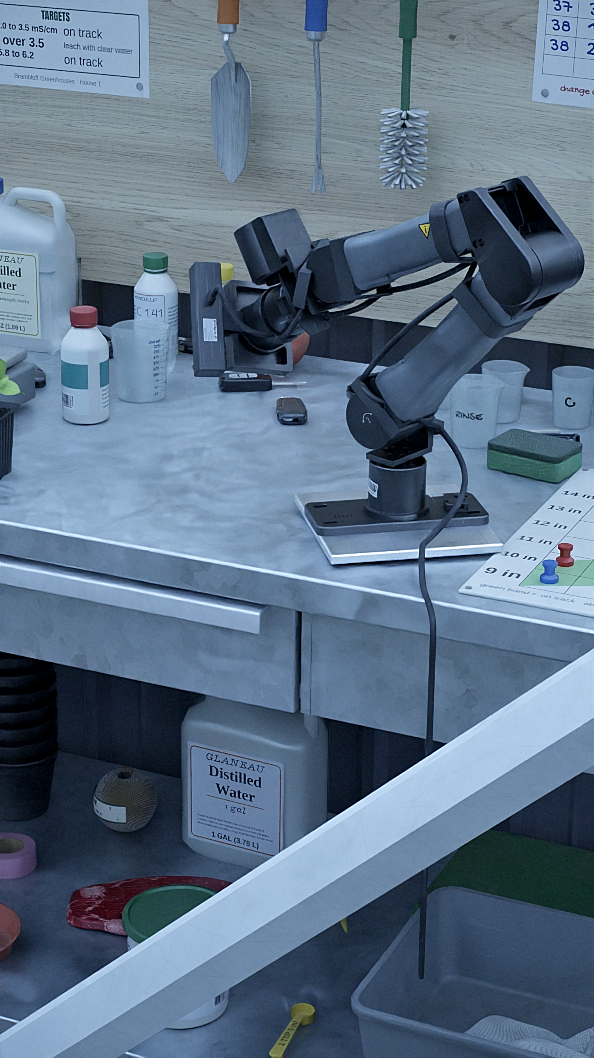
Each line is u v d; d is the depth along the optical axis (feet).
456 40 9.125
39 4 9.867
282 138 9.593
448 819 0.883
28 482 8.348
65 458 8.595
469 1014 8.951
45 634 8.192
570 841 10.480
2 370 8.192
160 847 10.180
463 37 9.109
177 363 9.731
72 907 9.591
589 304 9.261
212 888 9.740
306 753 9.745
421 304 9.577
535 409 9.198
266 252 7.866
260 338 8.083
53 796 10.617
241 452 8.678
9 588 8.192
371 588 7.451
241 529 7.930
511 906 9.017
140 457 8.614
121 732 11.382
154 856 10.104
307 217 9.667
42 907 9.690
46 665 10.173
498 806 0.876
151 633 7.993
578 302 9.278
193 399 9.275
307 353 10.222
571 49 8.936
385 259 7.514
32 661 10.071
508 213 7.333
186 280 10.018
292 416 8.963
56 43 9.895
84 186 10.078
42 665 10.139
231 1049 8.730
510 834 10.110
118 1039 0.997
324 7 9.130
